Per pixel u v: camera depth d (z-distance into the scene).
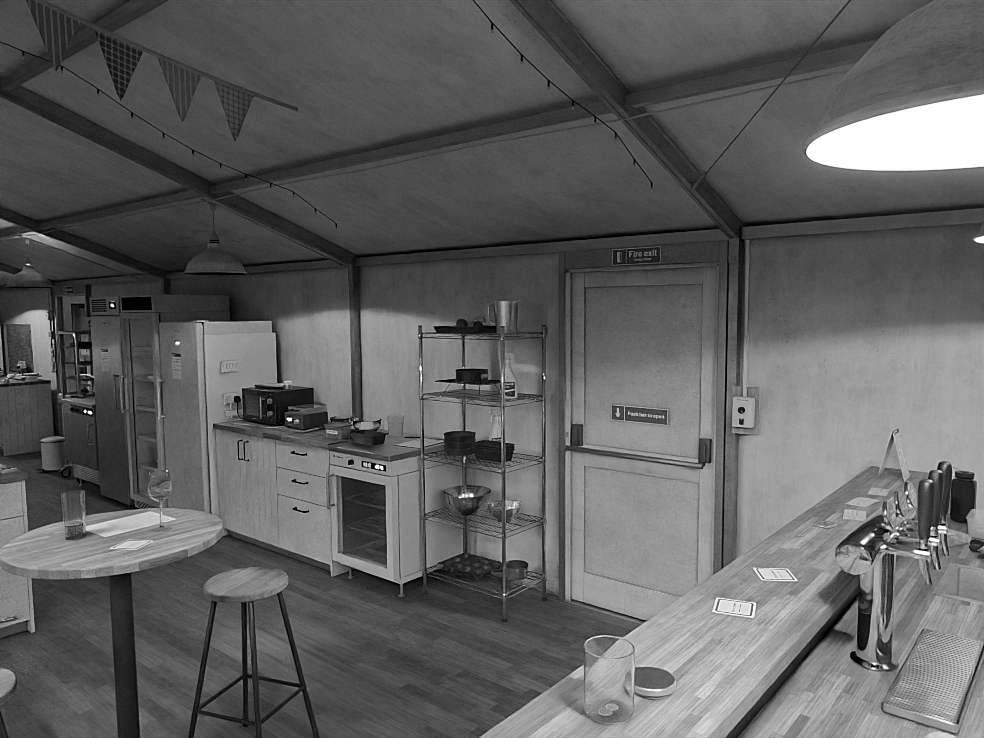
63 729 3.162
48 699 3.408
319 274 5.920
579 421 4.375
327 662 3.744
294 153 3.938
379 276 5.461
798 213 3.438
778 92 2.582
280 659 3.781
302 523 5.115
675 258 3.875
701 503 3.913
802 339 3.546
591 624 4.168
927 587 2.283
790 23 2.233
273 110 3.474
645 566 4.174
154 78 3.421
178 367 5.932
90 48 3.276
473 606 4.435
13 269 9.043
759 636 1.597
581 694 1.363
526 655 3.801
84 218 5.877
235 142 3.943
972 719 1.553
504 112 3.087
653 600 4.145
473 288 4.872
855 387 3.411
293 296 6.176
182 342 5.860
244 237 5.684
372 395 5.611
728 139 2.934
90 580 4.921
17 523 4.032
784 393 3.620
